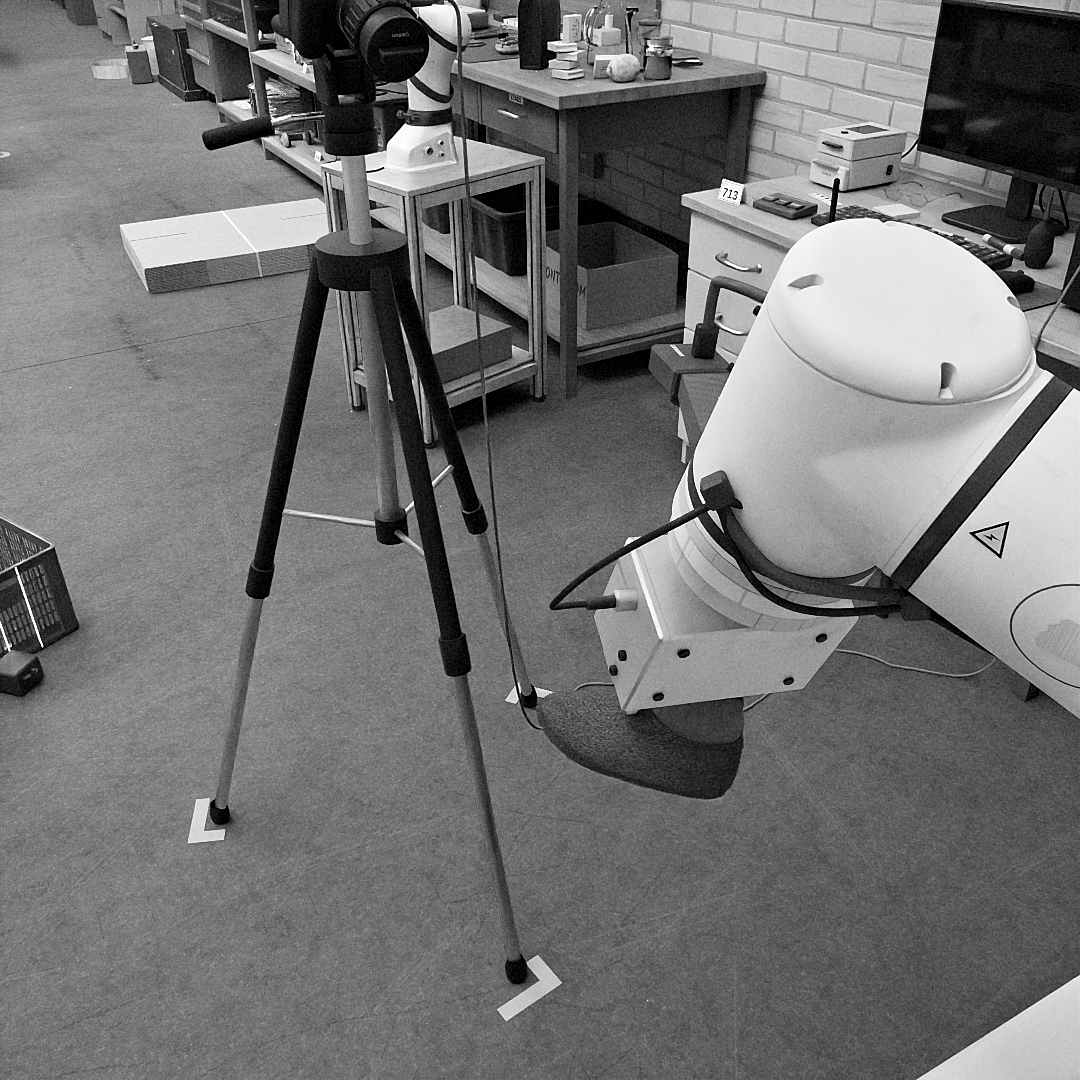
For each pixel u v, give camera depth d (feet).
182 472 9.842
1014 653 1.326
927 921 5.641
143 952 5.543
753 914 5.692
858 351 1.242
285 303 13.497
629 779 2.155
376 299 4.335
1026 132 7.320
